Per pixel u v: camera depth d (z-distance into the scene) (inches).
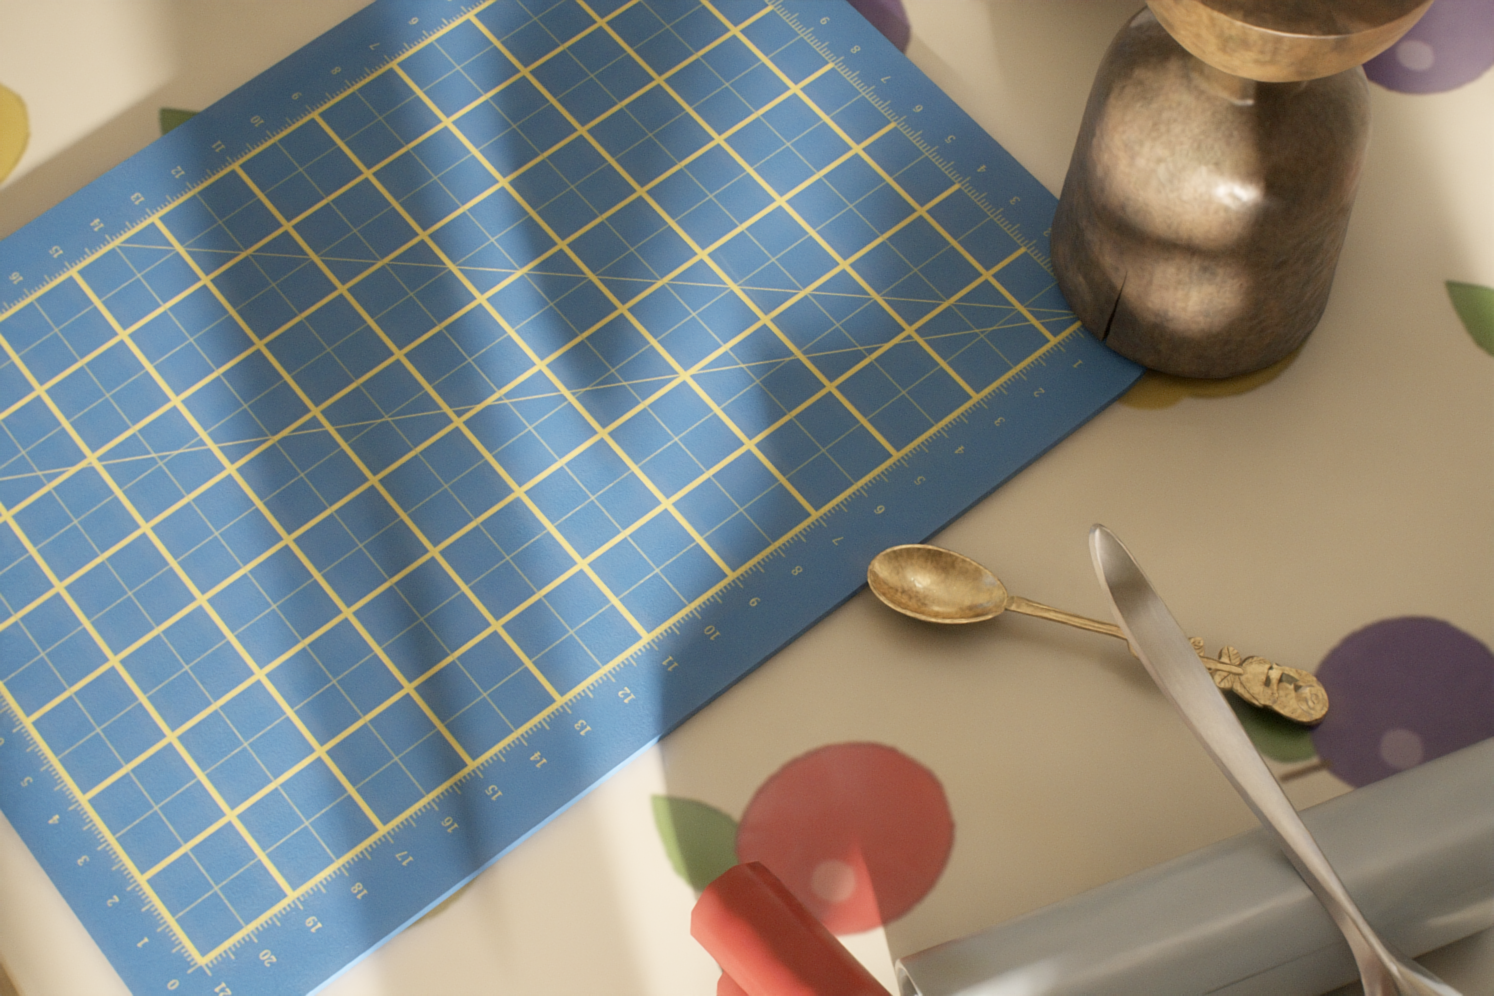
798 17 29.35
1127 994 22.73
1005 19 29.41
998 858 24.83
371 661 25.83
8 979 56.04
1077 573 26.19
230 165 28.65
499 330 27.55
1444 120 28.62
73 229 28.33
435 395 27.21
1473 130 28.55
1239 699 25.51
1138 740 25.34
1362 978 22.83
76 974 24.53
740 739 25.47
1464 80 28.87
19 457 27.02
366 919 24.59
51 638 26.04
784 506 26.49
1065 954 22.82
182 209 28.40
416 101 28.97
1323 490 26.54
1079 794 25.10
